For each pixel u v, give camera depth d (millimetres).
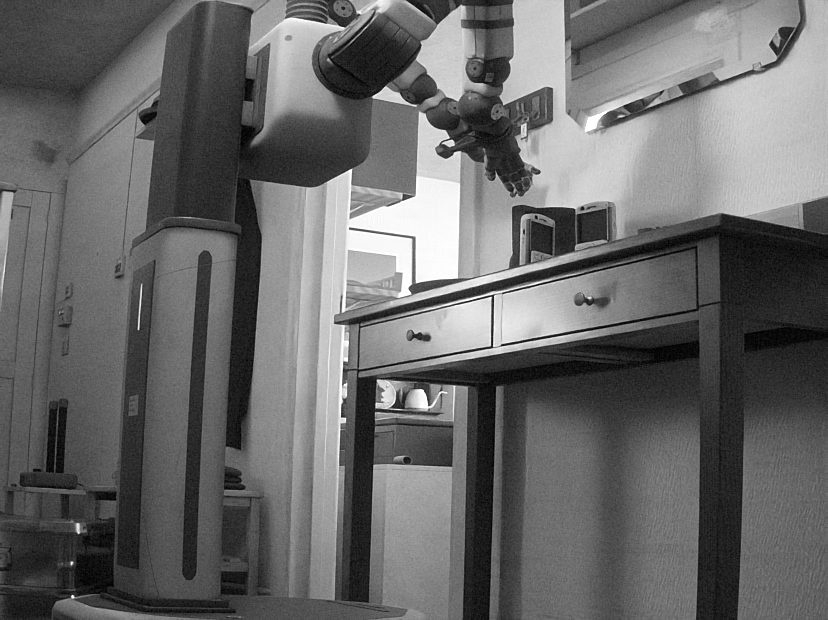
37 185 5615
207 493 1645
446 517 3531
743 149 1944
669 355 1964
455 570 2460
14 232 5535
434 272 7147
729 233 1515
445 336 2027
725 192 1970
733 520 1458
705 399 1496
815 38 1827
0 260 2076
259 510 3262
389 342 2181
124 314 4606
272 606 1765
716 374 1485
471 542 2340
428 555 3483
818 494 1718
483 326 1936
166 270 1686
